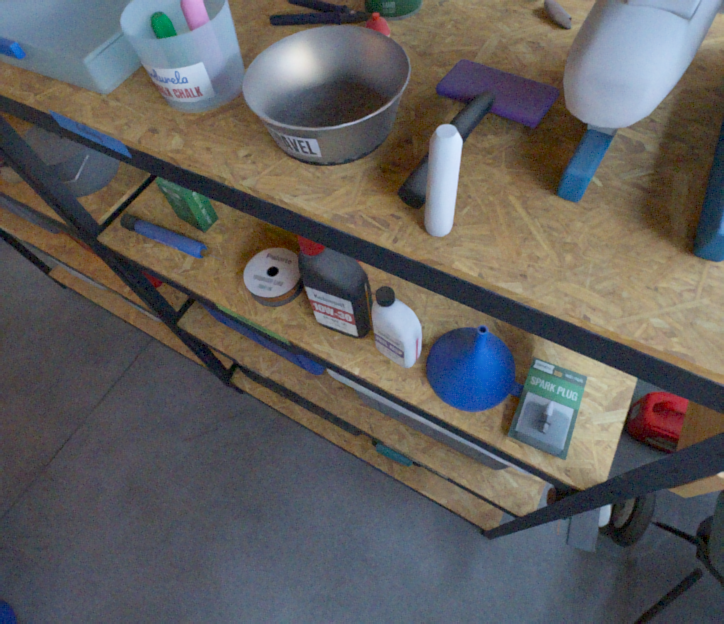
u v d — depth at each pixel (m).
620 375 0.714
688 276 0.345
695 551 1.385
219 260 0.908
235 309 0.846
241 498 1.591
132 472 1.674
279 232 0.912
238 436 1.704
